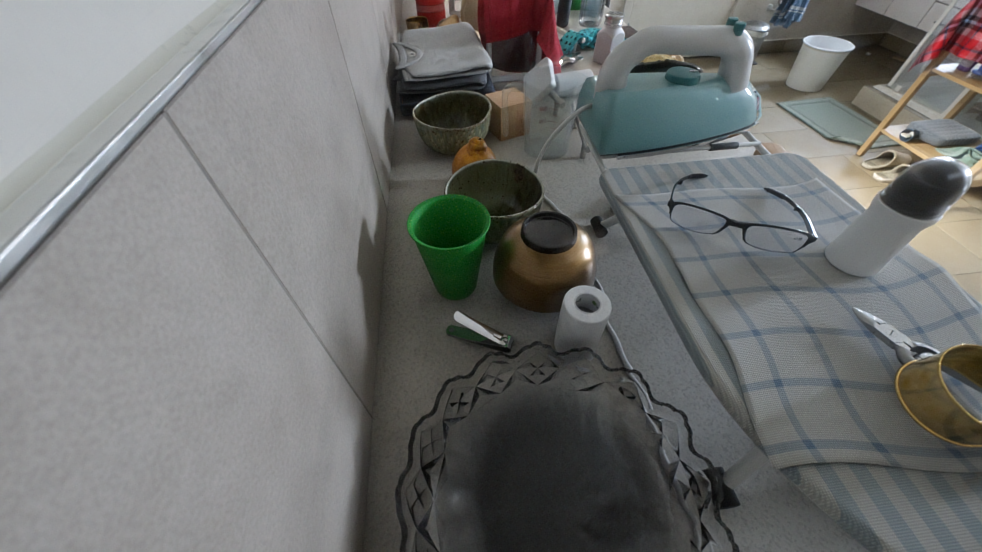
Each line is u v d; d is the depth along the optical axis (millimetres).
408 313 436
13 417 79
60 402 88
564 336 366
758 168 464
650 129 473
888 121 2019
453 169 553
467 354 400
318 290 255
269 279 190
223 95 168
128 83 128
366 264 394
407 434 348
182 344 128
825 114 2488
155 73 136
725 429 344
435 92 696
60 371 89
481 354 400
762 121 2462
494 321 426
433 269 396
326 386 250
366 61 506
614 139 473
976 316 318
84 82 113
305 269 237
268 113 209
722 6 2892
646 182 451
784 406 274
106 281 103
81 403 93
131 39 132
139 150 118
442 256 367
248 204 179
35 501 81
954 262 1648
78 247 96
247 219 177
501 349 401
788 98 2658
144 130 123
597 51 872
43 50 102
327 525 229
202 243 143
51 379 87
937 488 239
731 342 308
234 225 165
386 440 345
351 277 335
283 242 211
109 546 96
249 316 169
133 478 105
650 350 398
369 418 344
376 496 316
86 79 114
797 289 342
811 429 263
